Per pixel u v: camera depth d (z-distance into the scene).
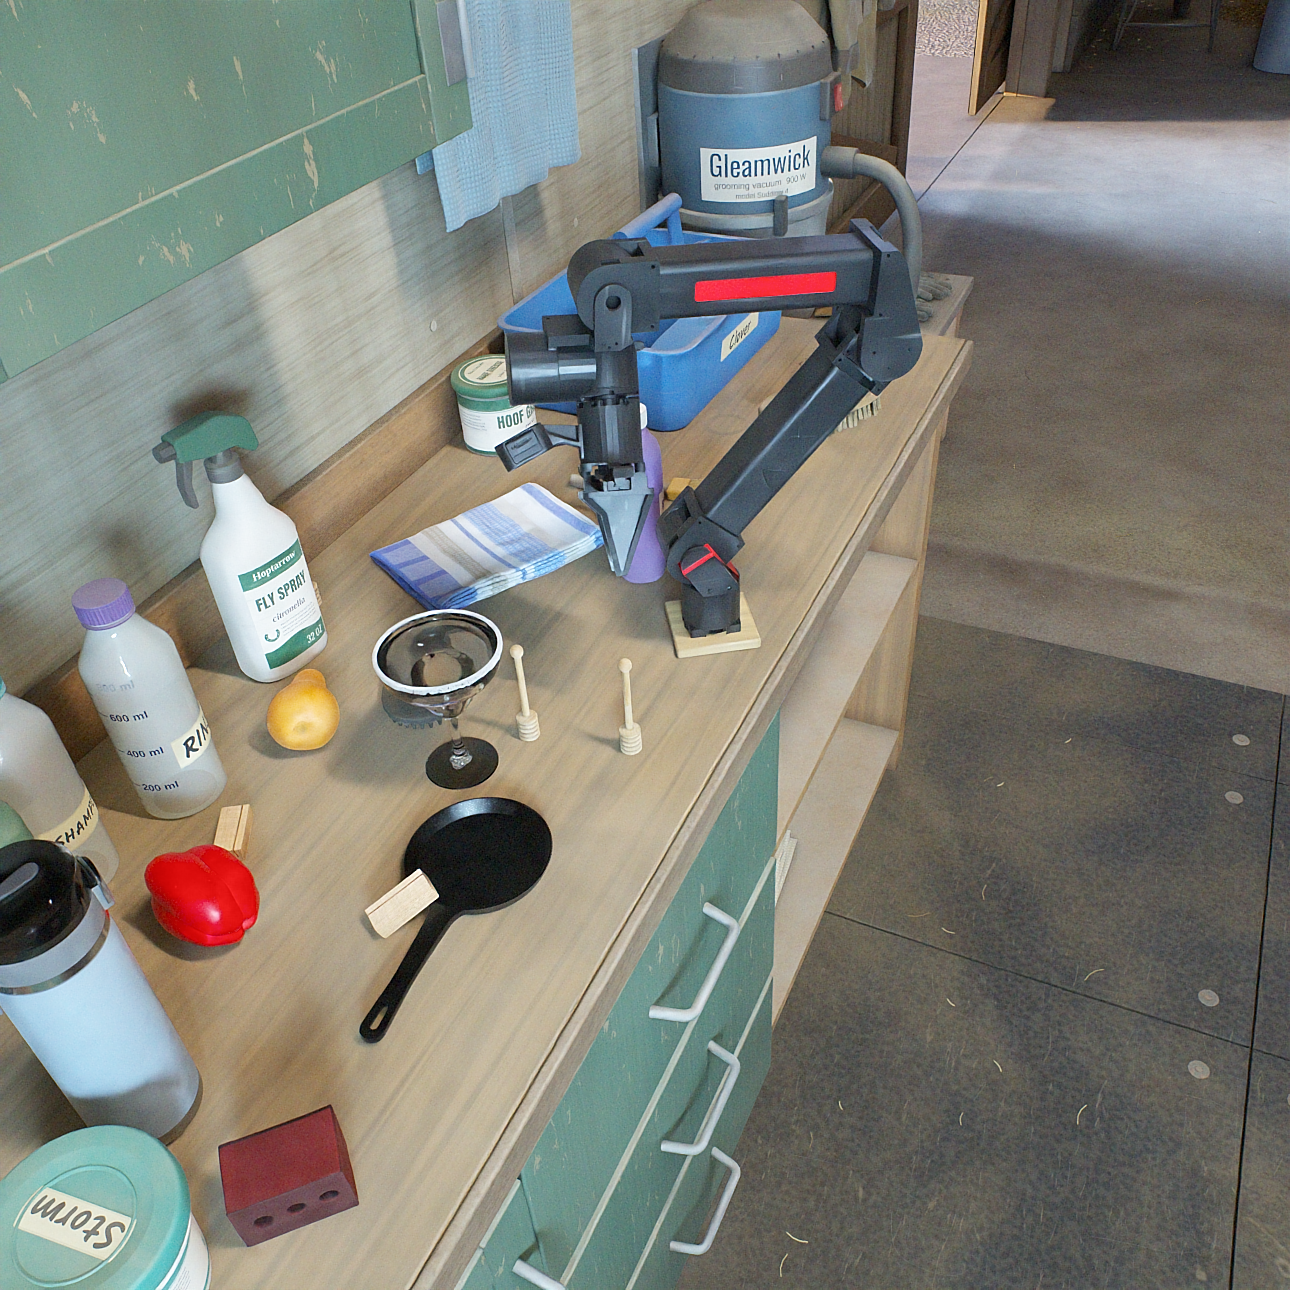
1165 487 3.022
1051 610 2.643
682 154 1.843
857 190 4.269
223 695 1.207
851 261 0.977
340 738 1.143
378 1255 0.753
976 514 2.984
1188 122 5.440
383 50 0.854
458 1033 0.877
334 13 0.800
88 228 0.662
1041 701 2.412
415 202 1.442
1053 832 2.138
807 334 1.786
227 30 0.721
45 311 0.648
